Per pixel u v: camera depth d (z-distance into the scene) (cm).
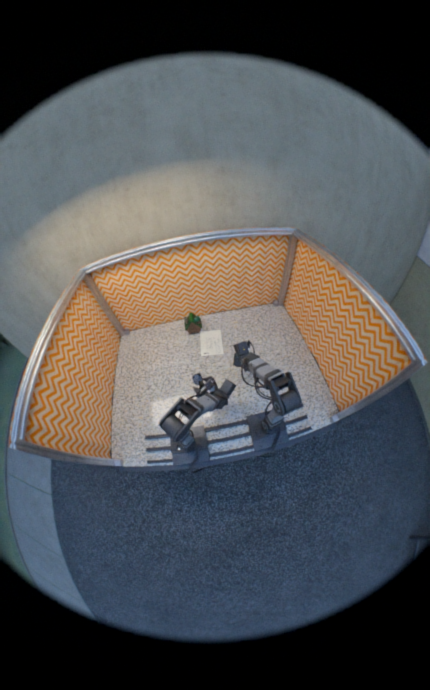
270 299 134.0
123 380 109.4
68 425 57.6
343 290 66.0
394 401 136.5
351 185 57.9
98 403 85.1
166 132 39.2
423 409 106.7
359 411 143.6
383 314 42.7
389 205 59.3
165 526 103.9
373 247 97.3
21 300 90.6
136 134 36.5
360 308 57.8
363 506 80.5
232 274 110.7
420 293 104.8
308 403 88.0
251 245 95.0
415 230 67.1
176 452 78.0
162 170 57.2
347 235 91.9
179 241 83.1
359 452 118.3
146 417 93.7
